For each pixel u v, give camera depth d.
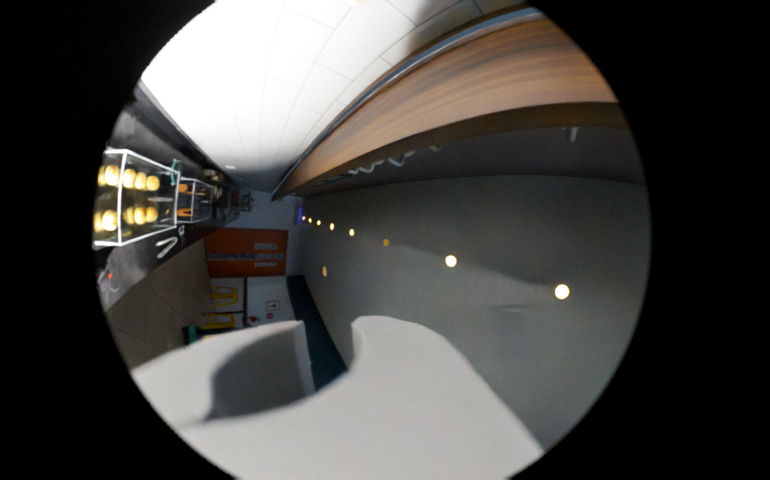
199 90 0.238
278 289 4.548
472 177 0.850
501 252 0.720
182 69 0.142
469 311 1.083
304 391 0.056
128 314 0.488
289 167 1.152
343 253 2.719
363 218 1.739
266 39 0.162
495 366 0.844
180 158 0.543
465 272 0.873
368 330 0.052
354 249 2.437
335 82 0.311
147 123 0.218
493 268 0.747
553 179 0.509
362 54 0.225
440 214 1.024
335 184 1.751
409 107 0.217
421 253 1.135
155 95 0.162
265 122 0.490
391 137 0.249
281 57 0.216
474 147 0.526
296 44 0.190
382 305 1.885
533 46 0.067
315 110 0.434
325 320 3.375
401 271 1.673
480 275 0.801
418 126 0.204
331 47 0.206
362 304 2.223
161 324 0.985
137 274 0.270
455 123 0.163
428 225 1.097
